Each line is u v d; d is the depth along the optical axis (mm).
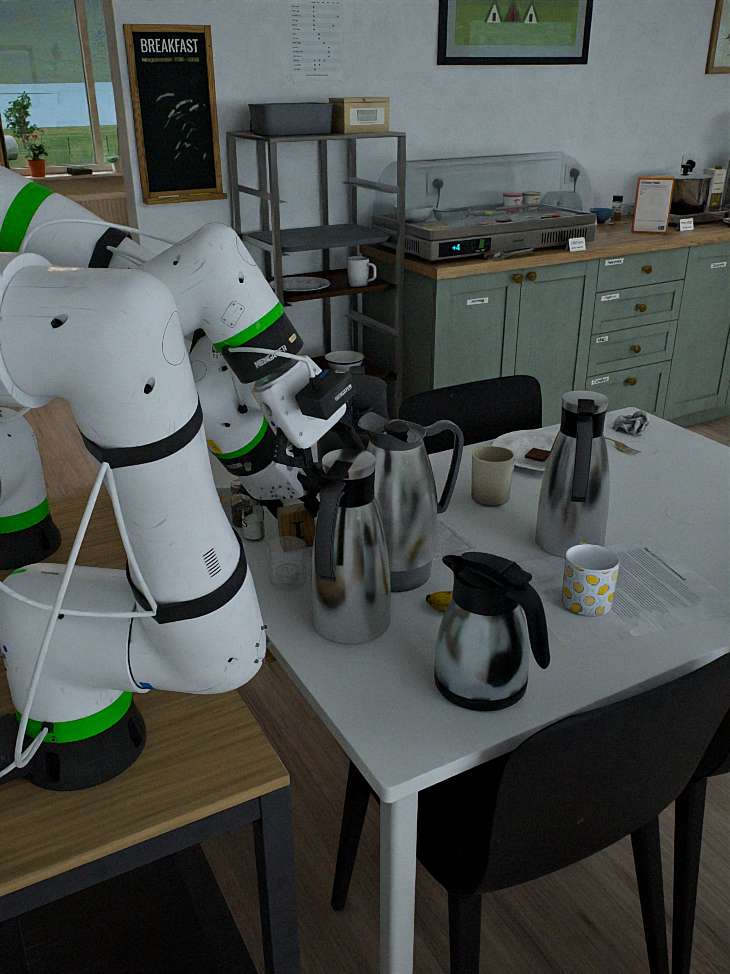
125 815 983
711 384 3893
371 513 1212
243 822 1034
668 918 1702
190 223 3006
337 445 1448
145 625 893
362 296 3444
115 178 6593
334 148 3155
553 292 3238
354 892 1760
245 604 895
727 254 3607
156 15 2706
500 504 1667
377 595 1249
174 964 1353
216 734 1101
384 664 1228
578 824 1152
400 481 1310
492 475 1634
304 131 2764
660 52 3698
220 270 1056
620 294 3398
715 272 3625
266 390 1129
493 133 3453
